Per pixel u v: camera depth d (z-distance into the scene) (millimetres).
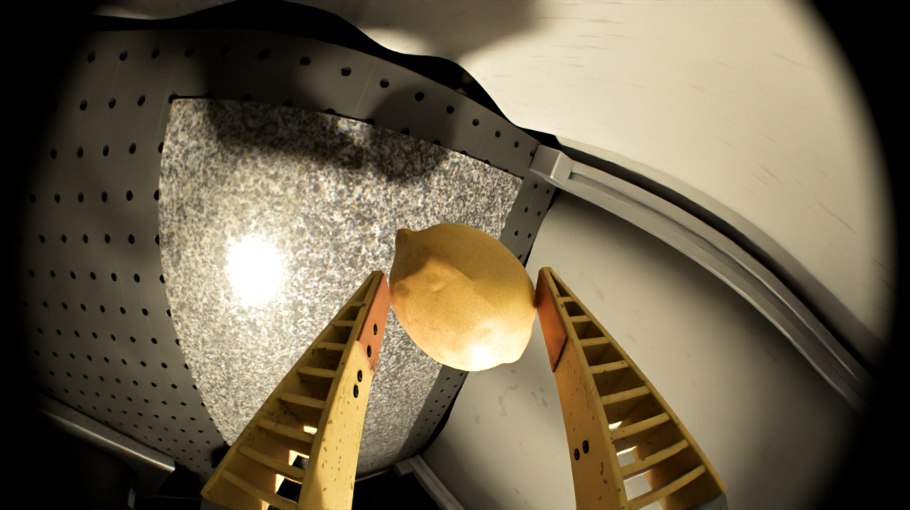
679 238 161
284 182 121
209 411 136
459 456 413
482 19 65
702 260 145
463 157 186
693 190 141
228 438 158
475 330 89
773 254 88
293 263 147
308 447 50
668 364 186
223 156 91
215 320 123
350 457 59
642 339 210
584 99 112
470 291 88
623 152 134
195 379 120
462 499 388
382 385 262
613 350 69
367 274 187
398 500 1976
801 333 55
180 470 112
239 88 79
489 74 143
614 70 76
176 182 76
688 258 183
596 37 55
